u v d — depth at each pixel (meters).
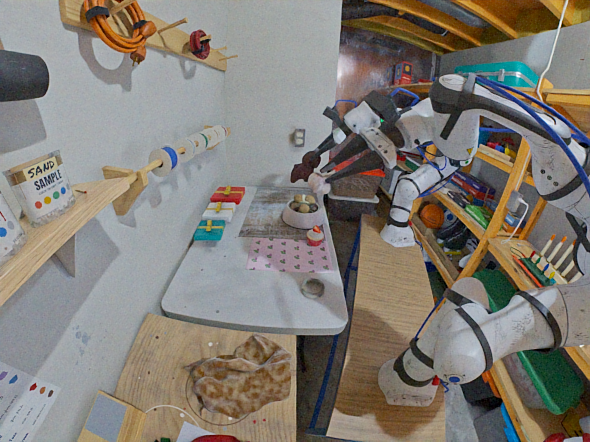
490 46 0.750
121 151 0.338
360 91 1.824
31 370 0.097
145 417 0.223
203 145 0.566
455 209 1.095
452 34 1.070
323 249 0.780
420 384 0.350
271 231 0.853
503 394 0.432
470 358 0.190
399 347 0.565
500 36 0.624
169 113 0.502
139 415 0.211
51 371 0.127
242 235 0.818
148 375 0.309
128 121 0.335
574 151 0.098
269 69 0.864
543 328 0.133
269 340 0.445
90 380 0.200
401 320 0.658
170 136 0.543
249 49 0.787
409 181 0.829
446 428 0.575
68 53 0.120
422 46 1.365
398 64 1.499
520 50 0.528
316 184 0.434
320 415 0.769
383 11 0.918
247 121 1.036
